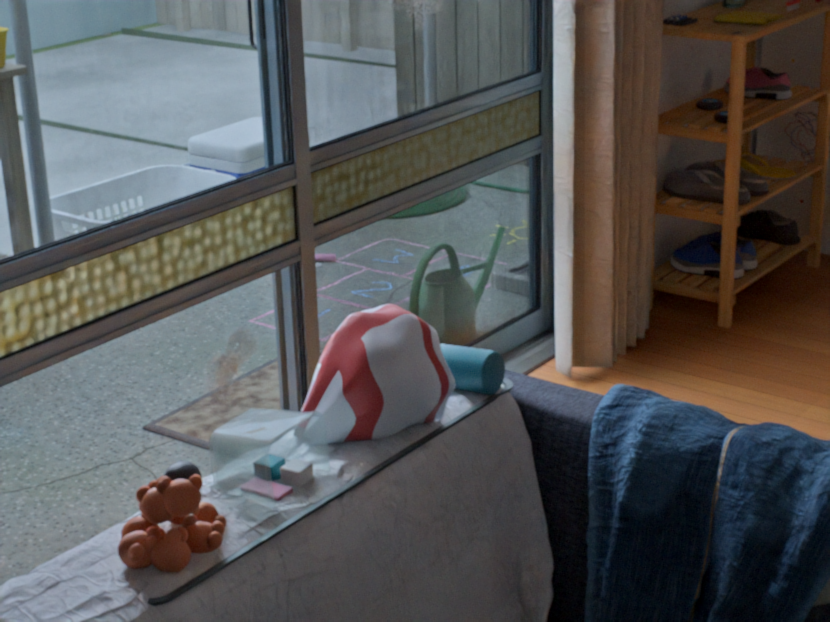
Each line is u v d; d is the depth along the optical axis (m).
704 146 4.579
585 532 1.939
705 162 4.389
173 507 1.580
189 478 1.598
